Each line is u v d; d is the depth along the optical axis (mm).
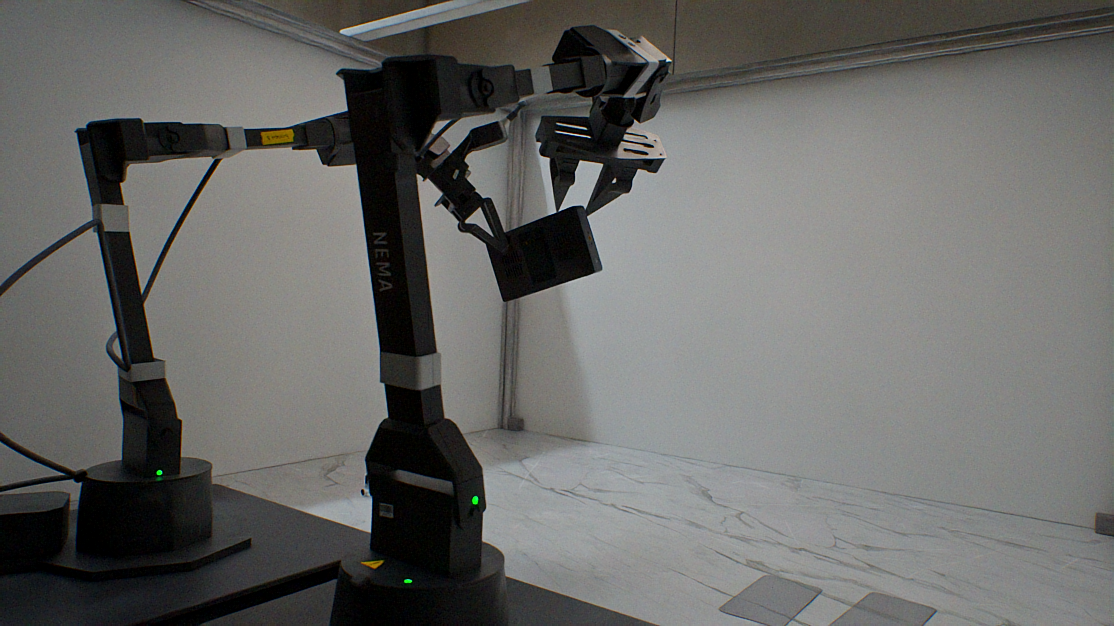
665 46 2243
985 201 1289
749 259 1530
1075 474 1210
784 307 1487
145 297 895
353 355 1514
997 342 1275
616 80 757
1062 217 1226
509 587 757
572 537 1041
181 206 1229
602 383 1729
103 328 1143
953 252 1316
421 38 2785
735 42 2120
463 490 551
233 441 1316
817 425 1446
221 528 876
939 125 1332
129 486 781
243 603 784
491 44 2622
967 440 1299
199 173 1250
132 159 777
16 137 1045
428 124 529
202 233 1258
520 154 1865
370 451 600
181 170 1227
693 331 1600
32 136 1060
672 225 1632
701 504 1239
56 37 1079
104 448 1150
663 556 979
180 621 737
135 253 1175
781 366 1489
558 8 2464
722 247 1565
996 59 1283
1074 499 1211
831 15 1973
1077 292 1212
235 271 1307
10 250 1045
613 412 1711
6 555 754
